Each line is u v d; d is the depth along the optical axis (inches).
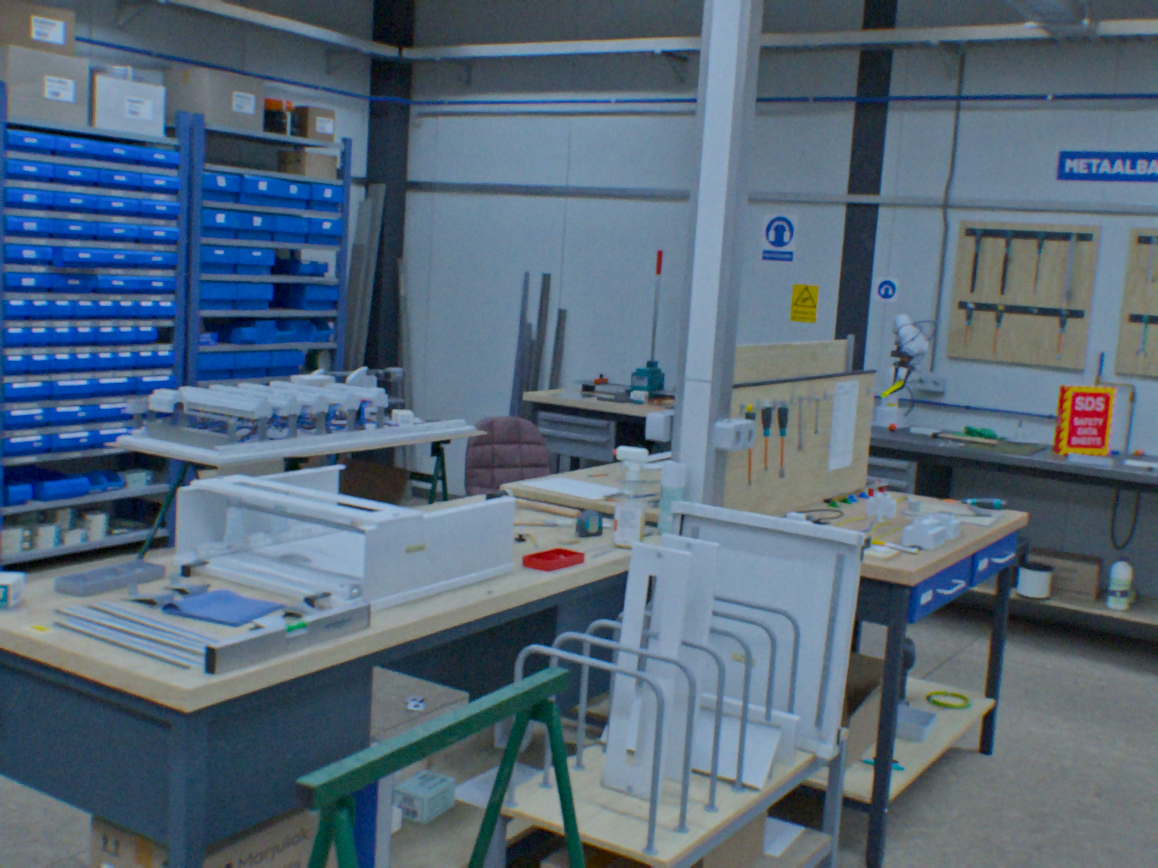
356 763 81.07
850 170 266.71
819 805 157.66
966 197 254.67
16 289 228.94
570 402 279.65
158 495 266.40
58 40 231.57
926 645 229.87
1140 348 237.13
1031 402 250.83
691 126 285.51
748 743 121.94
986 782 168.41
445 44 319.80
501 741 145.16
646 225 293.30
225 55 283.21
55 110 231.88
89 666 90.68
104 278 242.88
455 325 324.35
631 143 293.86
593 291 302.04
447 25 319.06
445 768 138.59
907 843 148.65
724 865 124.32
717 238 141.09
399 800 125.64
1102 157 240.69
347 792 79.96
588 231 301.61
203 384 277.96
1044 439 250.02
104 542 250.62
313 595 105.91
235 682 88.83
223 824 93.89
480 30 313.89
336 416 213.46
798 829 137.74
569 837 99.90
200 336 264.40
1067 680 214.69
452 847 120.38
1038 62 245.68
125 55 261.96
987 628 243.91
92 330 242.17
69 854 133.11
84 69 236.01
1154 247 234.69
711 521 136.89
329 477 132.39
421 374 331.30
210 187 261.86
